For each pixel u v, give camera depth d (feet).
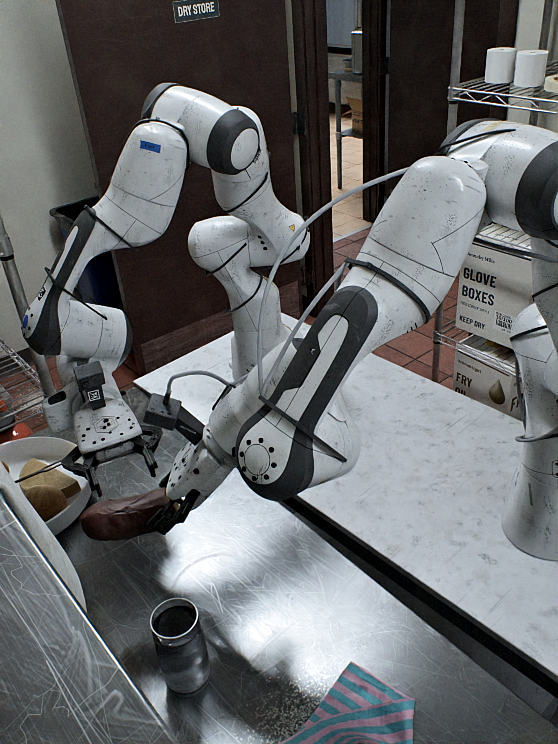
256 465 2.430
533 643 3.170
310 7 9.415
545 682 3.124
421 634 3.238
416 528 3.818
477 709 2.914
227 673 3.140
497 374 7.543
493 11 11.476
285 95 9.739
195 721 2.960
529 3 6.946
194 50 8.627
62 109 10.107
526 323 3.278
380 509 3.960
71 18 7.591
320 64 9.859
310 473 2.448
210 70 8.872
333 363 2.349
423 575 3.542
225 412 2.875
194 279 10.065
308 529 3.852
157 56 8.365
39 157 10.165
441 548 3.684
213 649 3.251
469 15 11.825
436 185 2.291
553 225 2.264
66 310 3.645
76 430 3.583
